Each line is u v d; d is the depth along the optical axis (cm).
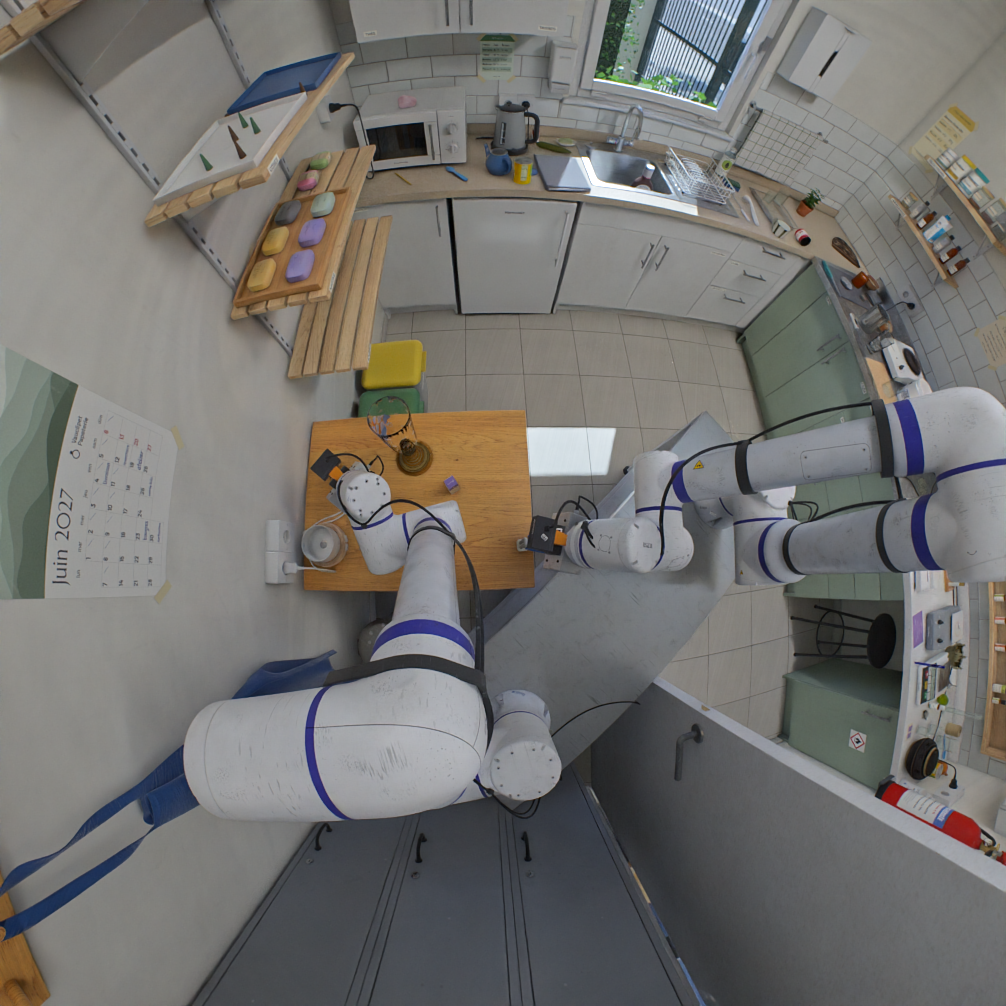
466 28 57.8
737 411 195.1
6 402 18.1
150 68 18.6
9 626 18.1
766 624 173.6
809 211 116.9
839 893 21.1
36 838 13.0
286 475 93.3
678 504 65.1
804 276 129.5
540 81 91.8
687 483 60.5
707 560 100.3
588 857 67.1
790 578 65.9
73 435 28.3
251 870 46.4
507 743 65.9
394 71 83.2
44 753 18.2
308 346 89.1
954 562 23.3
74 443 28.6
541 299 183.1
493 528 104.2
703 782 62.6
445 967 35.6
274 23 35.6
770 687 167.1
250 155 31.7
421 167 112.9
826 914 21.2
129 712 33.4
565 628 96.1
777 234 114.2
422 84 91.3
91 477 31.9
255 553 76.7
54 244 18.8
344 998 26.2
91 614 30.5
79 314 25.8
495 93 98.2
